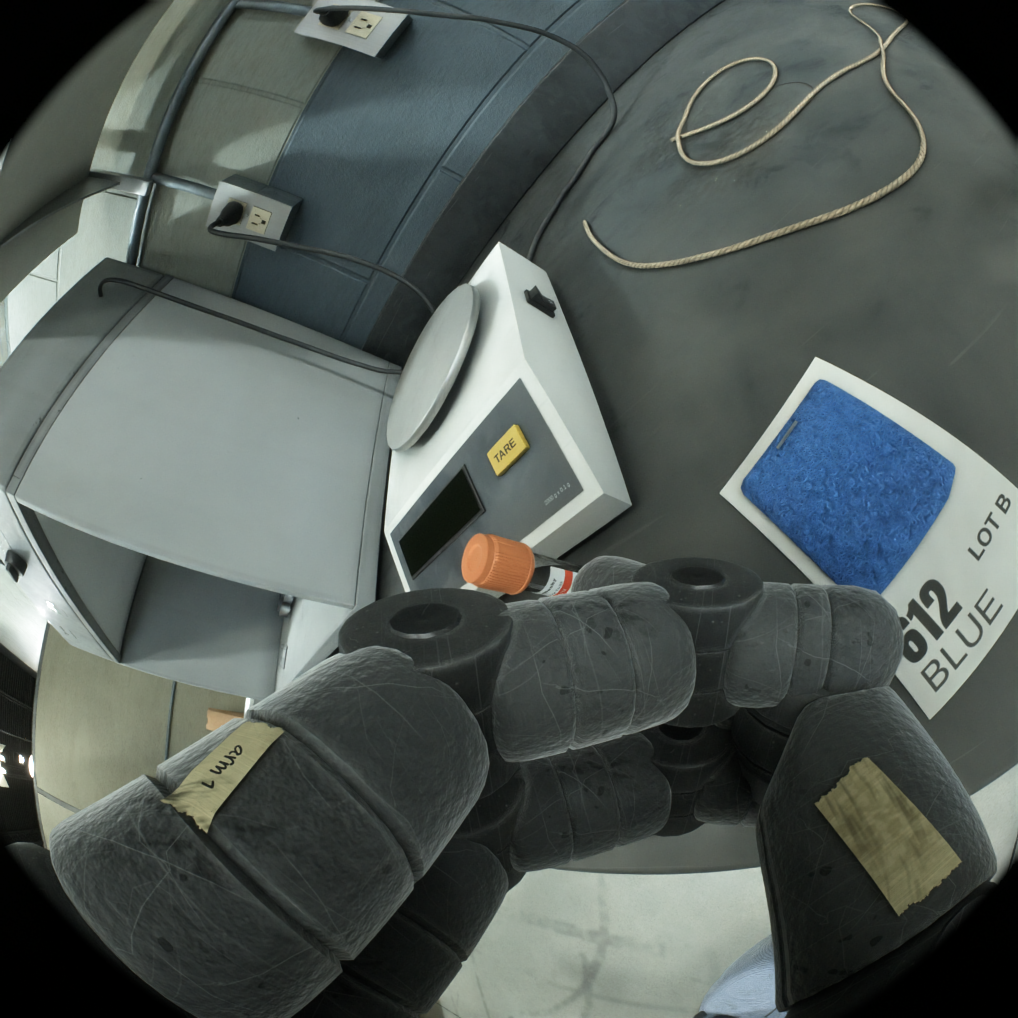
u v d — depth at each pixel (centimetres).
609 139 32.5
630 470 19.5
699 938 62.0
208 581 87.8
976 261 6.7
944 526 7.8
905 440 9.2
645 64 31.9
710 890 68.9
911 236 9.2
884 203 10.1
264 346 50.5
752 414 14.7
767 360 14.6
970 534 7.1
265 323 52.7
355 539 44.7
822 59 11.4
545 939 96.1
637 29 27.9
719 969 51.0
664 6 24.1
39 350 26.0
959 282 7.6
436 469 24.7
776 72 14.9
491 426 21.2
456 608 5.6
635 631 5.2
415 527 26.3
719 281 17.6
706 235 19.0
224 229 40.9
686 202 20.9
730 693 5.3
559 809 5.5
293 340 49.7
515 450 19.6
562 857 5.3
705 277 18.4
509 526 20.6
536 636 5.0
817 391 12.1
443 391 24.2
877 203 10.4
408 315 60.5
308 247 39.9
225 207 36.9
